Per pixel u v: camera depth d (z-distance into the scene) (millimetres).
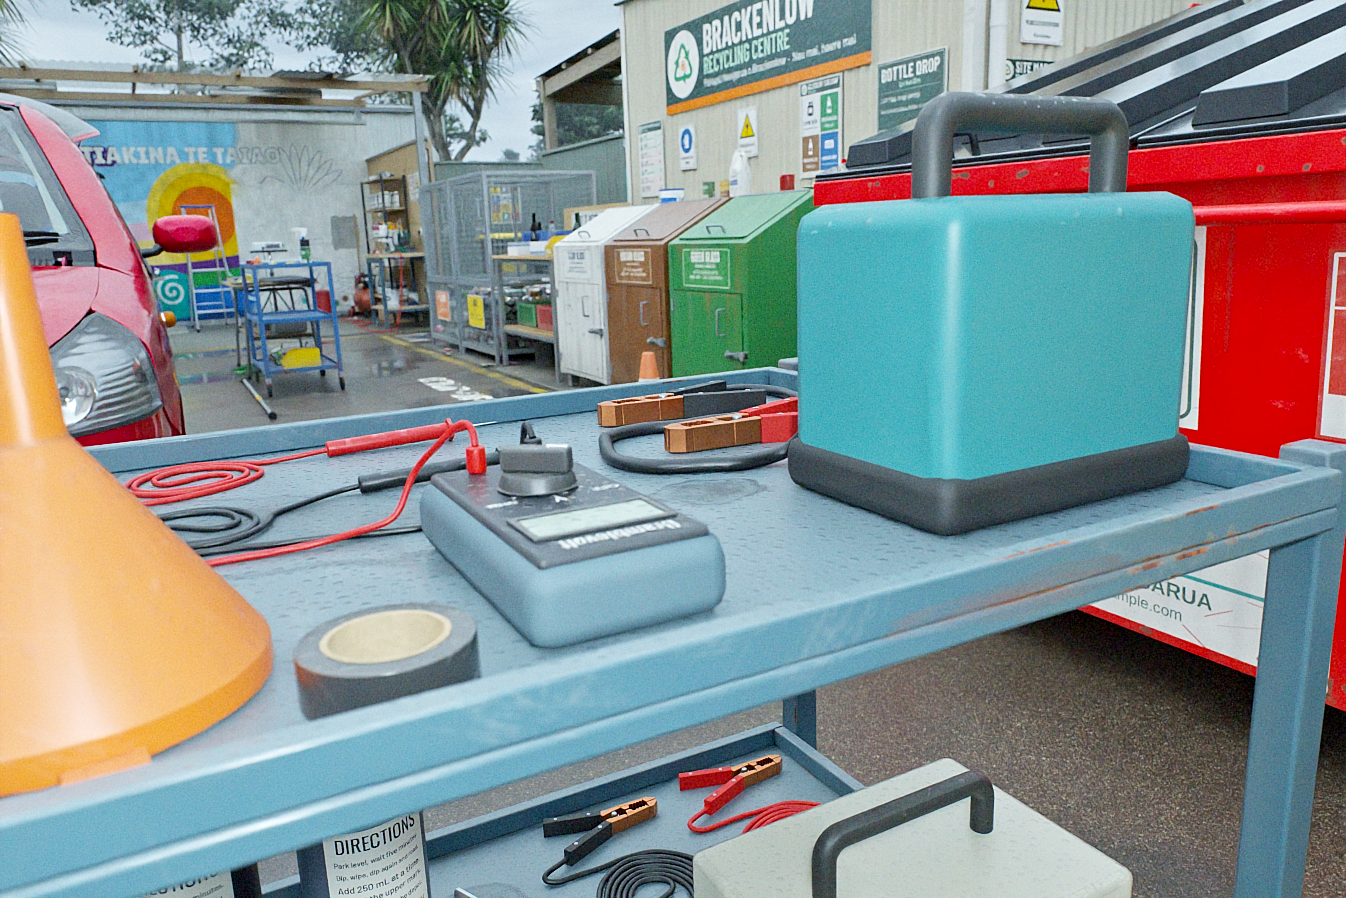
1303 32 1999
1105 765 1776
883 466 458
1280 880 513
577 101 9673
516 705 268
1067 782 1727
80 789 224
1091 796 1683
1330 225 1473
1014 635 2345
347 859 603
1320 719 502
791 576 395
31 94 11595
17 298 277
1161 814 1625
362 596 390
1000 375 427
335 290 13604
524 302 7811
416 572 416
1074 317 443
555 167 9411
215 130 12552
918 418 432
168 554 301
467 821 800
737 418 641
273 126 12868
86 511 284
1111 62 2336
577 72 8774
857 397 468
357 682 277
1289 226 1526
